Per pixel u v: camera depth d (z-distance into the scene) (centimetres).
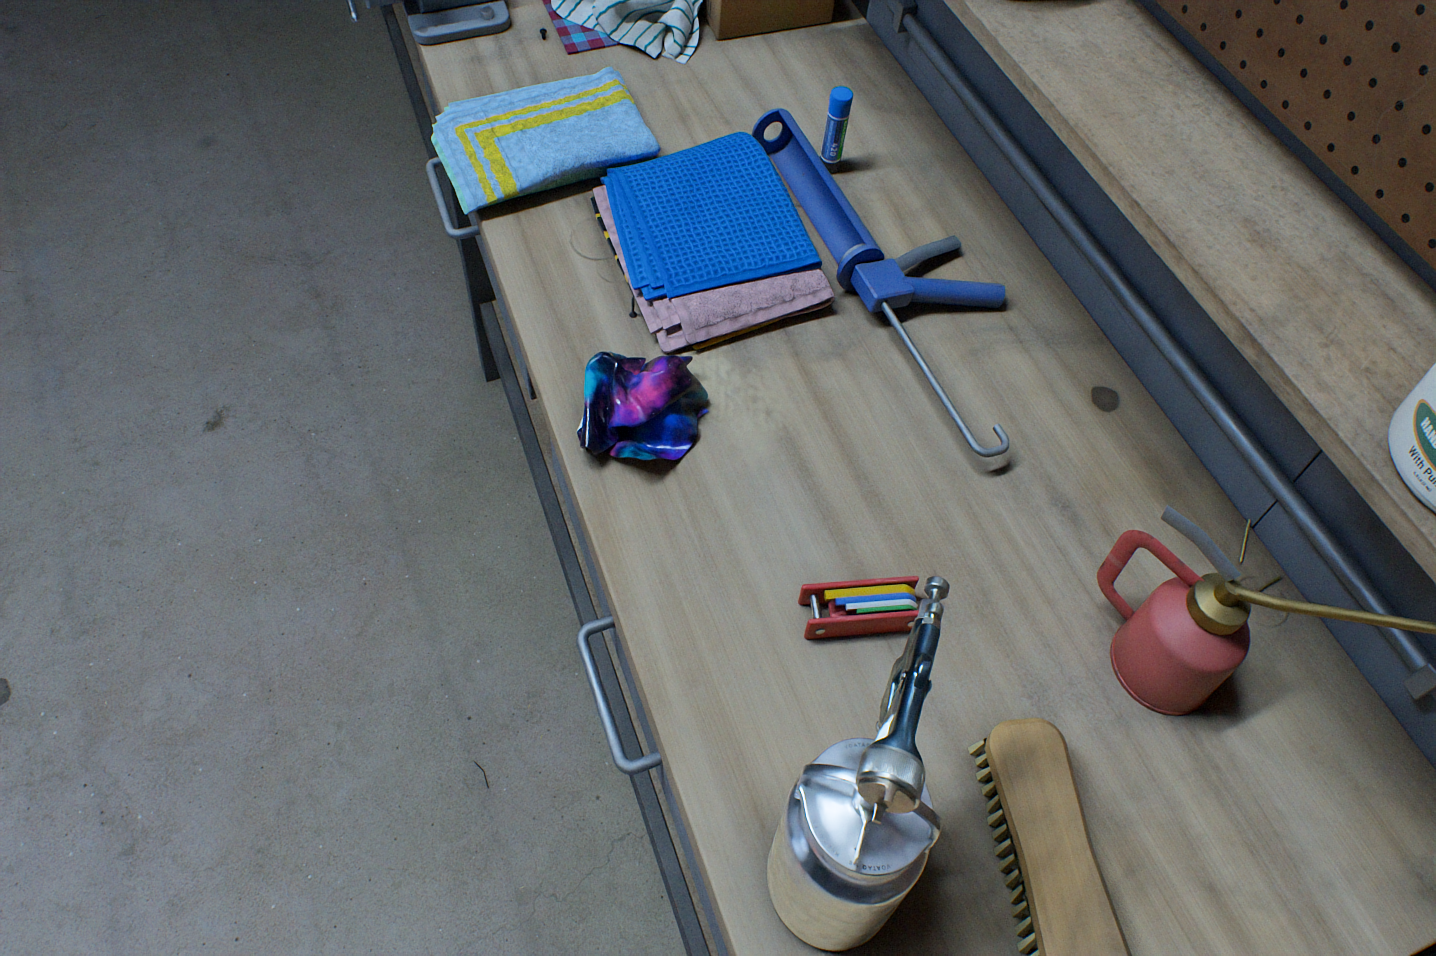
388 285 229.9
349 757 169.6
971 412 98.1
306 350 218.0
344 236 237.9
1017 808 71.6
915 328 103.9
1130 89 81.8
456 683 177.8
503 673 179.3
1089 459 95.6
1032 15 87.0
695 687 80.8
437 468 202.8
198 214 239.4
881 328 103.6
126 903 155.3
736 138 113.1
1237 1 77.0
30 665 175.6
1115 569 82.2
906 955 70.6
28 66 266.8
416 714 174.3
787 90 125.1
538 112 114.9
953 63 117.7
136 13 282.3
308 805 164.9
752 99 123.7
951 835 75.4
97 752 167.9
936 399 98.7
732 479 92.2
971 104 114.3
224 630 181.1
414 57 240.8
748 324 100.7
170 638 179.7
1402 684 81.5
